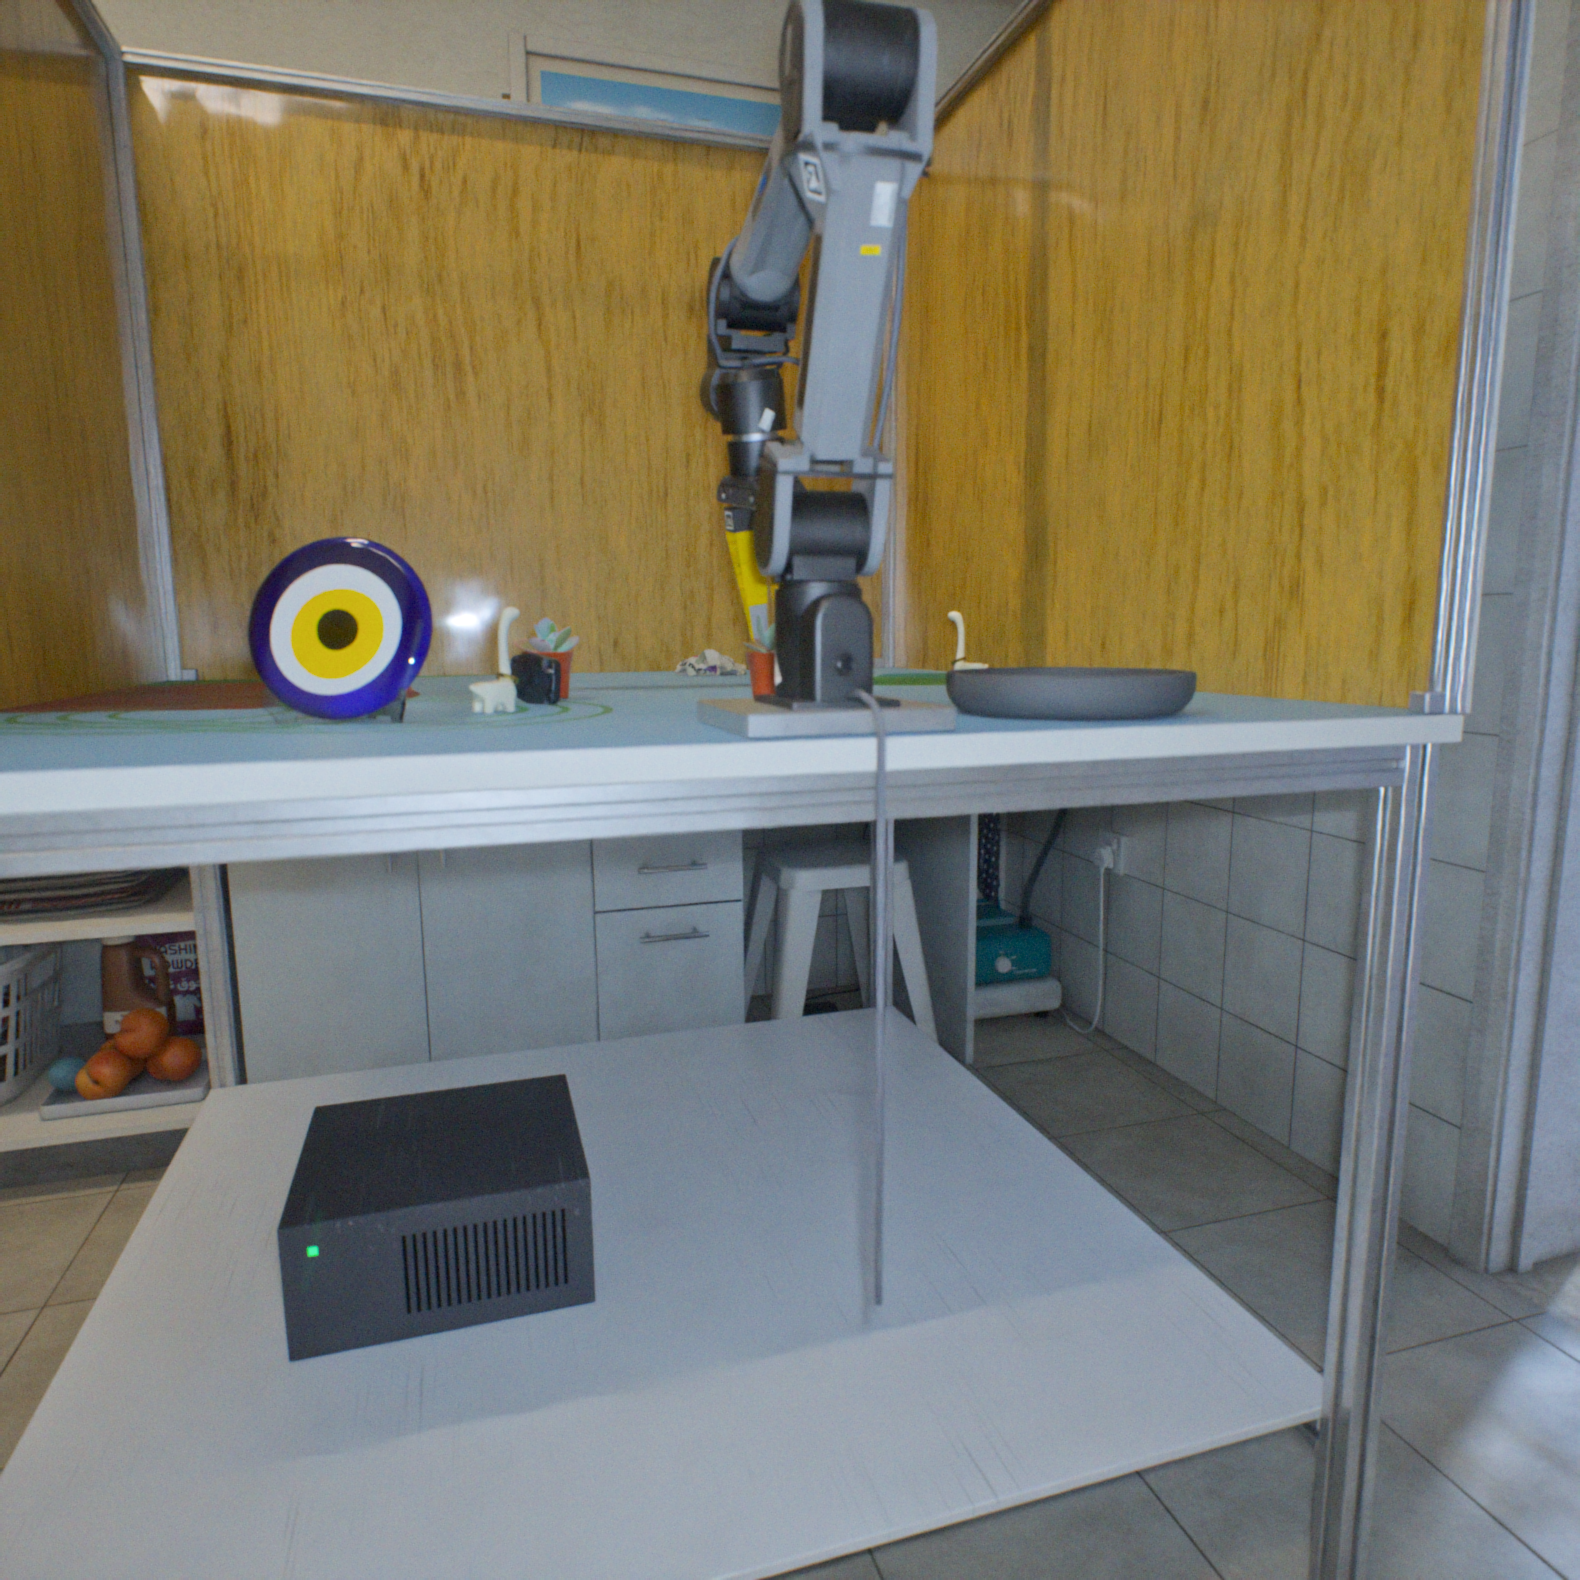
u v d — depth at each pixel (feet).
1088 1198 4.407
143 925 5.822
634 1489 2.930
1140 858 7.610
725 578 6.113
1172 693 2.631
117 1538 2.783
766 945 9.016
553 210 5.548
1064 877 8.619
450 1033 6.467
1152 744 2.505
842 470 6.231
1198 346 3.697
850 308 2.141
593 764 2.109
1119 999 7.957
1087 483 4.387
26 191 3.804
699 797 2.221
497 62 7.426
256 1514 2.856
